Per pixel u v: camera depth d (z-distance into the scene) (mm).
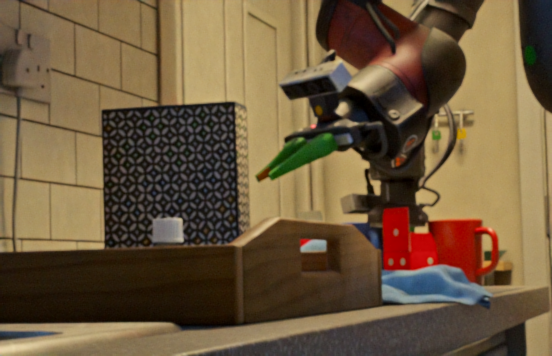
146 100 1944
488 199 2791
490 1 2817
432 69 1385
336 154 2909
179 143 1419
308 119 2862
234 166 1402
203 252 680
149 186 1425
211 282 677
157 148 1425
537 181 2747
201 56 2294
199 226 1407
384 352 751
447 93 1407
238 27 2502
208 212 1406
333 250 857
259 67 2621
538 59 1292
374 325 729
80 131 1723
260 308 705
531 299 1542
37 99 1589
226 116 1408
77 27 1726
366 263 920
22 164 1562
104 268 700
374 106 1338
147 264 691
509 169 2780
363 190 2883
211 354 471
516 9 2783
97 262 702
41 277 714
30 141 1584
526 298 1490
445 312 958
